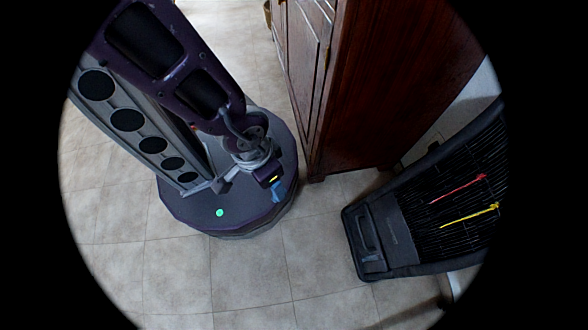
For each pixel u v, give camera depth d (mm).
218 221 588
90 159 1021
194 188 627
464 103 511
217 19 1754
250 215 595
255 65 1360
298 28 613
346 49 343
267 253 773
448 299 607
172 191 640
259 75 1304
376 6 280
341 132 580
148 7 95
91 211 865
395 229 475
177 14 109
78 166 1000
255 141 227
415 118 579
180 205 616
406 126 612
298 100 847
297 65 740
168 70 134
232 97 182
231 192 633
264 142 273
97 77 254
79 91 250
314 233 805
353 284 705
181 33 117
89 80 249
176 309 670
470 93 483
